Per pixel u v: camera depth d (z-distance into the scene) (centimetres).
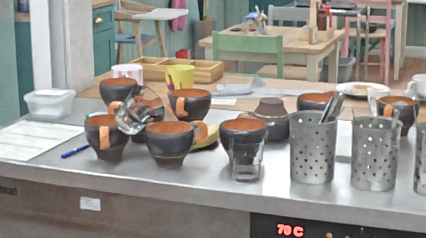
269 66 495.8
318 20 413.5
